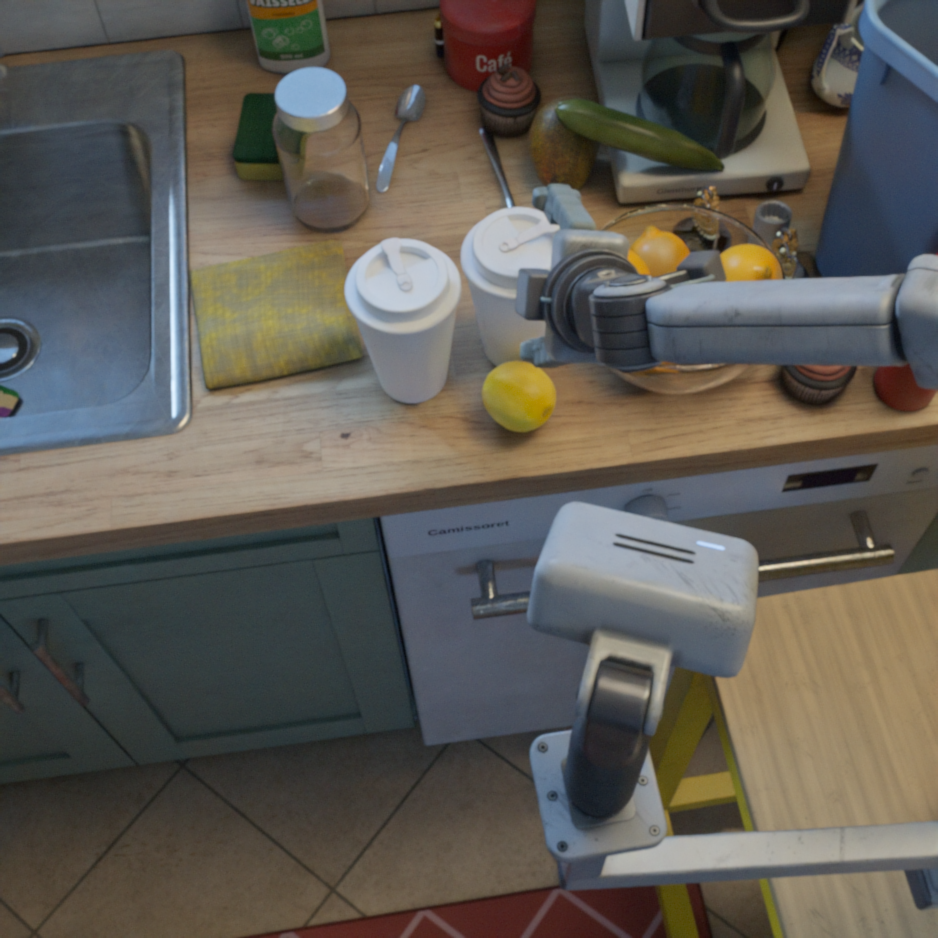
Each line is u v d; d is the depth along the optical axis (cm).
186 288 116.5
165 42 134.5
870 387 109.3
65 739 158.0
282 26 125.7
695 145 115.8
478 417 108.7
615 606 48.7
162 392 110.6
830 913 100.7
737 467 109.3
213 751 170.0
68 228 140.1
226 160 125.3
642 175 118.0
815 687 110.5
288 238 119.8
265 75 131.5
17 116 128.9
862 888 101.6
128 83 131.0
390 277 98.5
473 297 103.5
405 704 163.8
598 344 71.1
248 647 141.9
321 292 115.4
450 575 126.6
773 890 101.9
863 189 101.9
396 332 97.5
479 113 127.8
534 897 174.7
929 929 99.9
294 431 108.5
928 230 97.7
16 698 134.7
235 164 122.3
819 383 105.3
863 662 111.6
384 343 99.9
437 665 148.4
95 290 138.8
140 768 186.1
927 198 95.7
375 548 122.4
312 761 186.0
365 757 186.1
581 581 48.8
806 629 113.4
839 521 127.9
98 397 131.4
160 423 108.8
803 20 102.6
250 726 165.4
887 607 114.3
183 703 154.6
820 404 108.5
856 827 74.5
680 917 159.6
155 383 111.2
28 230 139.6
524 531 119.1
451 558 123.1
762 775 106.6
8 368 133.6
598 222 119.9
